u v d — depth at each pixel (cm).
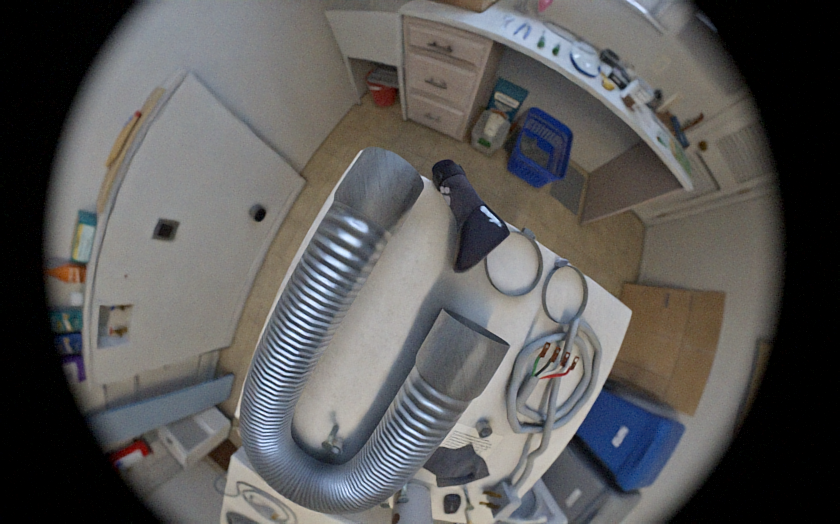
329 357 28.9
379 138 142.2
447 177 27.9
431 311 30.0
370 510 28.2
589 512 33.1
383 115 145.6
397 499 21.4
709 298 52.3
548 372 25.3
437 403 19.0
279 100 85.6
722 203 50.3
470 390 18.6
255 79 64.4
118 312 35.3
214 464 95.8
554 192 136.1
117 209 27.9
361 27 70.4
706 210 65.8
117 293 32.1
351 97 139.7
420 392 20.2
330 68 101.4
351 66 107.6
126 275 35.7
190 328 77.8
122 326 37.1
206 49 35.0
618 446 50.1
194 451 57.0
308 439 26.3
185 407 68.6
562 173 111.7
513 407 24.5
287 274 30.7
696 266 69.5
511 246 31.3
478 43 58.7
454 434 26.8
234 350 119.2
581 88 83.7
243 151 76.1
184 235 62.2
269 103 81.0
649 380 71.0
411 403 20.1
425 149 140.6
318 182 137.5
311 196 136.0
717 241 54.4
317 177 138.1
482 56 64.6
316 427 26.8
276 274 128.2
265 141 94.1
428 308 30.0
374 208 21.7
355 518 24.5
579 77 47.8
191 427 70.0
